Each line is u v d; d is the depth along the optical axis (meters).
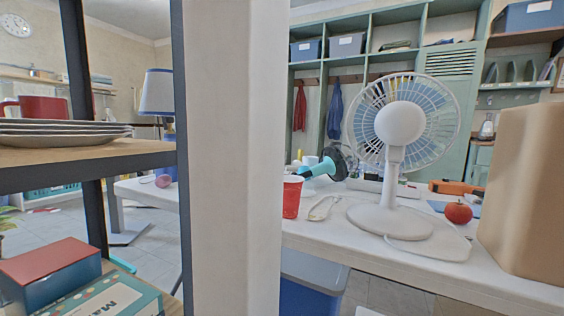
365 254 0.446
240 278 0.385
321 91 2.405
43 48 2.730
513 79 1.810
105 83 3.165
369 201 0.749
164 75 0.826
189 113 0.389
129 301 0.458
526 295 0.342
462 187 0.831
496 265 0.413
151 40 3.864
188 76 0.379
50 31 2.771
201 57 0.360
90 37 3.137
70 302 0.452
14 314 0.482
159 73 0.823
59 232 1.908
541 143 0.346
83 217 2.213
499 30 1.810
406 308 1.205
